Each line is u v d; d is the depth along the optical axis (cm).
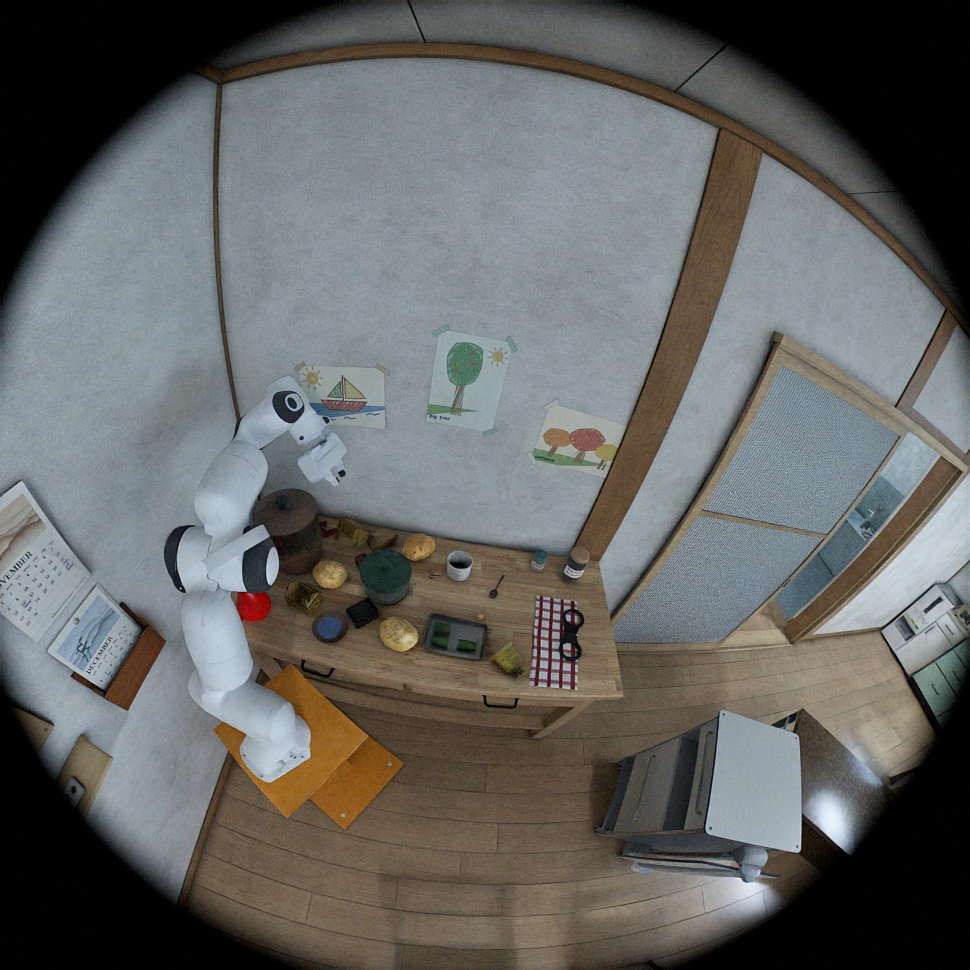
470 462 121.4
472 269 81.6
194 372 83.6
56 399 38.7
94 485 53.0
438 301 87.8
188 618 38.2
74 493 47.0
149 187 41.2
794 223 57.4
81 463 48.3
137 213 42.0
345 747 73.9
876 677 173.1
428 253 79.0
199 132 44.6
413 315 90.6
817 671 184.5
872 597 175.1
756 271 69.8
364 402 108.7
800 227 57.5
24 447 32.9
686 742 101.5
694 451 111.2
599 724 159.1
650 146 54.3
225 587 45.6
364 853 92.8
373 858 91.8
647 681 182.4
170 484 82.2
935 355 64.0
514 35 35.2
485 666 102.4
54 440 40.0
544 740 150.2
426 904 78.8
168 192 47.1
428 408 109.0
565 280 81.6
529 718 140.7
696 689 177.7
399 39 37.7
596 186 63.9
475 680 98.0
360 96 49.3
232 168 57.9
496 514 135.7
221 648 41.3
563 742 149.8
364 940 61.4
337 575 112.3
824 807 76.4
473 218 72.5
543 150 59.2
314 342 95.8
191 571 42.4
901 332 65.4
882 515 267.0
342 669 94.6
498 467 122.0
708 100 40.0
